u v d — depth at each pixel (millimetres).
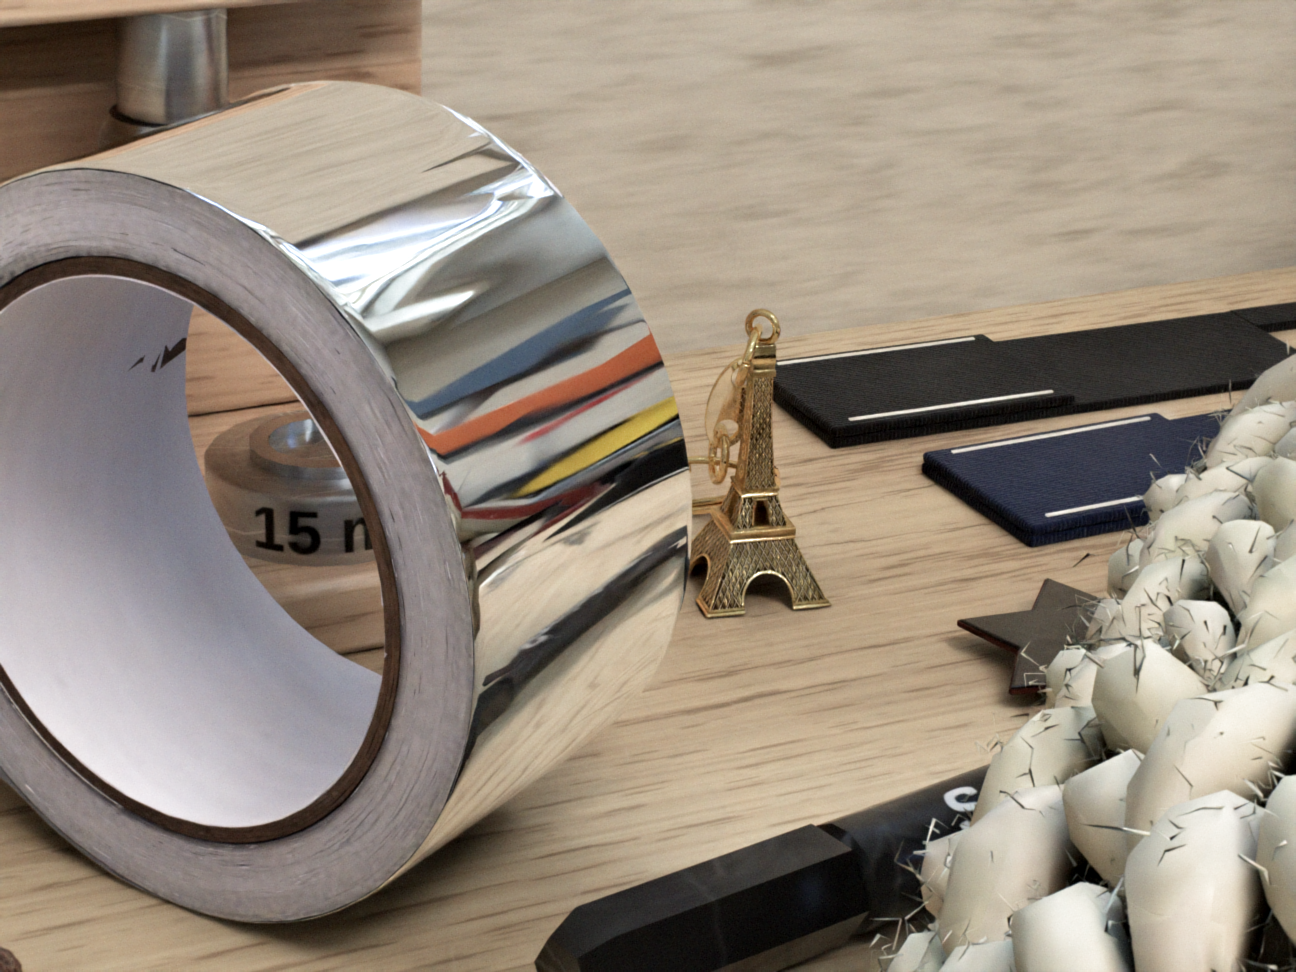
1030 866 244
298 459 468
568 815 420
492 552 348
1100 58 629
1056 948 217
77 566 412
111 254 360
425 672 353
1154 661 254
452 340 351
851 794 429
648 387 377
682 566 388
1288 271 662
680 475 382
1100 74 630
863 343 608
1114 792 239
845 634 479
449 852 410
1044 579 502
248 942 386
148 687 410
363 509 350
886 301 628
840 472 543
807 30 593
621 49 576
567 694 373
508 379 356
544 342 363
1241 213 663
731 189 600
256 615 431
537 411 358
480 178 374
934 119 616
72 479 413
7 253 370
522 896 399
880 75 605
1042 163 632
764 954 372
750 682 462
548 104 573
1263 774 233
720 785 430
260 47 499
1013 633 469
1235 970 211
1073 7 621
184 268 354
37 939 385
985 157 625
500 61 565
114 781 393
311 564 464
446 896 399
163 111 459
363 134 374
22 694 397
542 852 410
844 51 599
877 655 472
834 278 619
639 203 591
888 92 608
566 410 363
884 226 620
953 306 636
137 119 461
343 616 462
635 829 417
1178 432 555
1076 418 572
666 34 579
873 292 625
